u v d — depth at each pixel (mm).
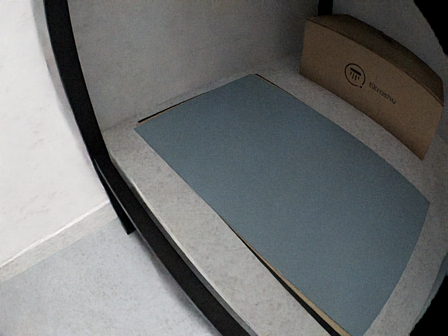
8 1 227
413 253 281
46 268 594
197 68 595
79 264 611
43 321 481
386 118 458
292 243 320
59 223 598
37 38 328
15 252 537
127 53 466
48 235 589
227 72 660
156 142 452
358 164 403
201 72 609
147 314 530
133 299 555
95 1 355
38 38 329
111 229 686
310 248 313
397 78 385
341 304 254
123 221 632
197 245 333
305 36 533
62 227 608
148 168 422
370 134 463
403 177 377
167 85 574
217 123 479
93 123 429
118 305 542
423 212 321
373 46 410
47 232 585
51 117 439
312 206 355
